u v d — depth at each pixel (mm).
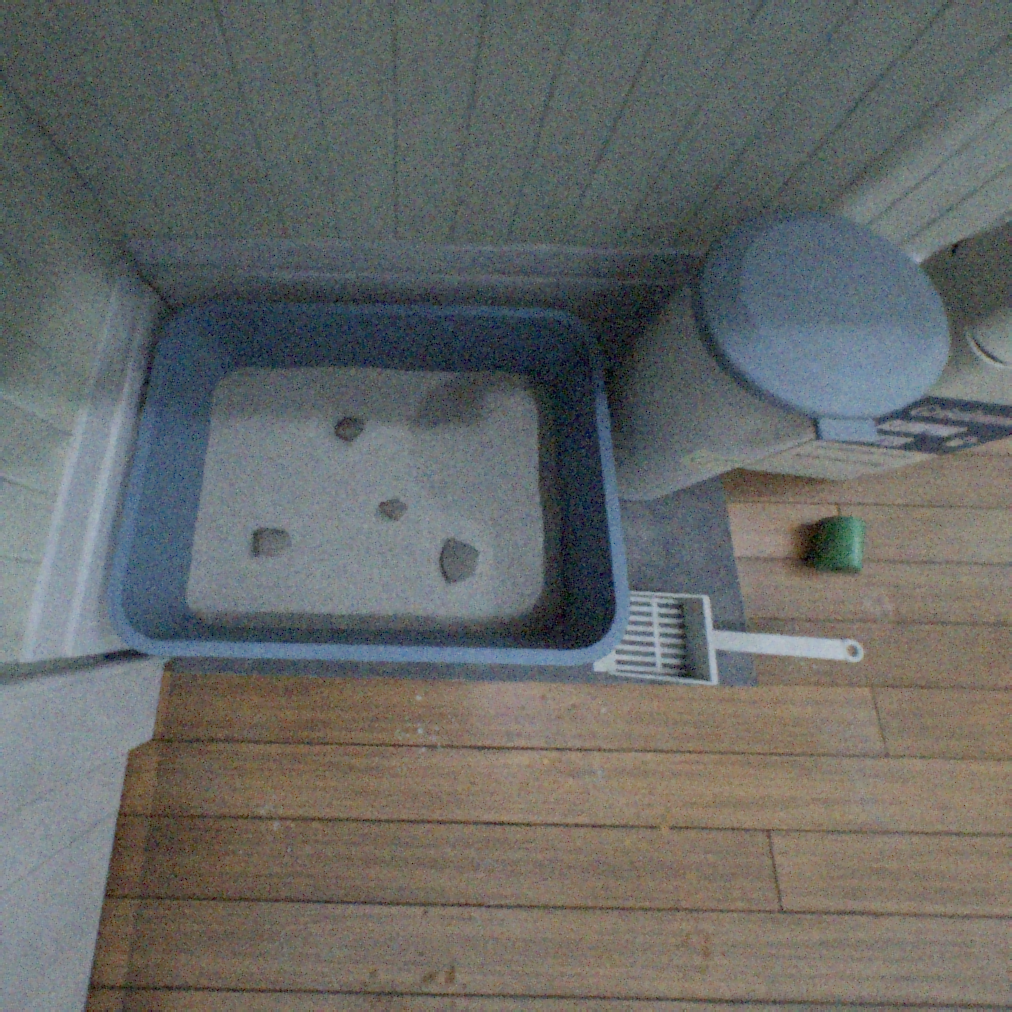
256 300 407
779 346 258
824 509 503
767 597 476
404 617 420
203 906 399
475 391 483
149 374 415
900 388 256
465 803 422
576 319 404
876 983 388
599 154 313
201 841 412
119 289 377
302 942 392
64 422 328
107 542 361
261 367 489
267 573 427
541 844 414
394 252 393
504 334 429
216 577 428
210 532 438
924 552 491
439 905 401
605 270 408
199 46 256
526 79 269
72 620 329
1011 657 462
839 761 434
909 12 235
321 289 434
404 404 477
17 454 289
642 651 456
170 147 314
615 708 445
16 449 288
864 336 259
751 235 283
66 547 324
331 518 445
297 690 448
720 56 255
